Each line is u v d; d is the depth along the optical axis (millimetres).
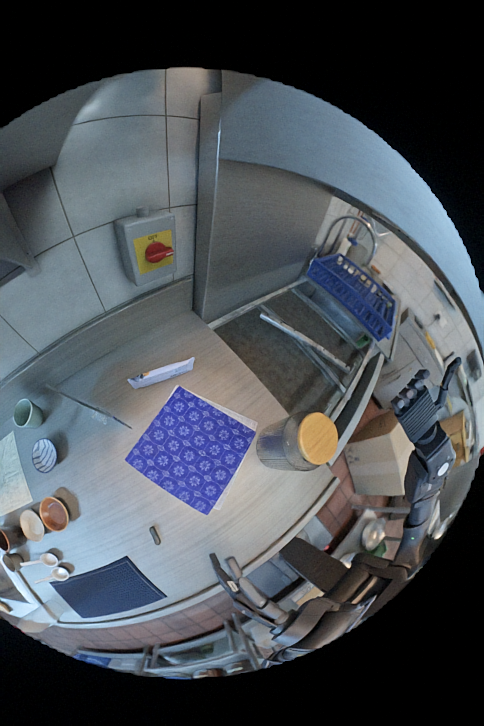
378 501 815
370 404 1275
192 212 304
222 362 473
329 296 645
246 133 98
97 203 197
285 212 339
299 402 513
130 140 122
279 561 421
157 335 514
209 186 226
